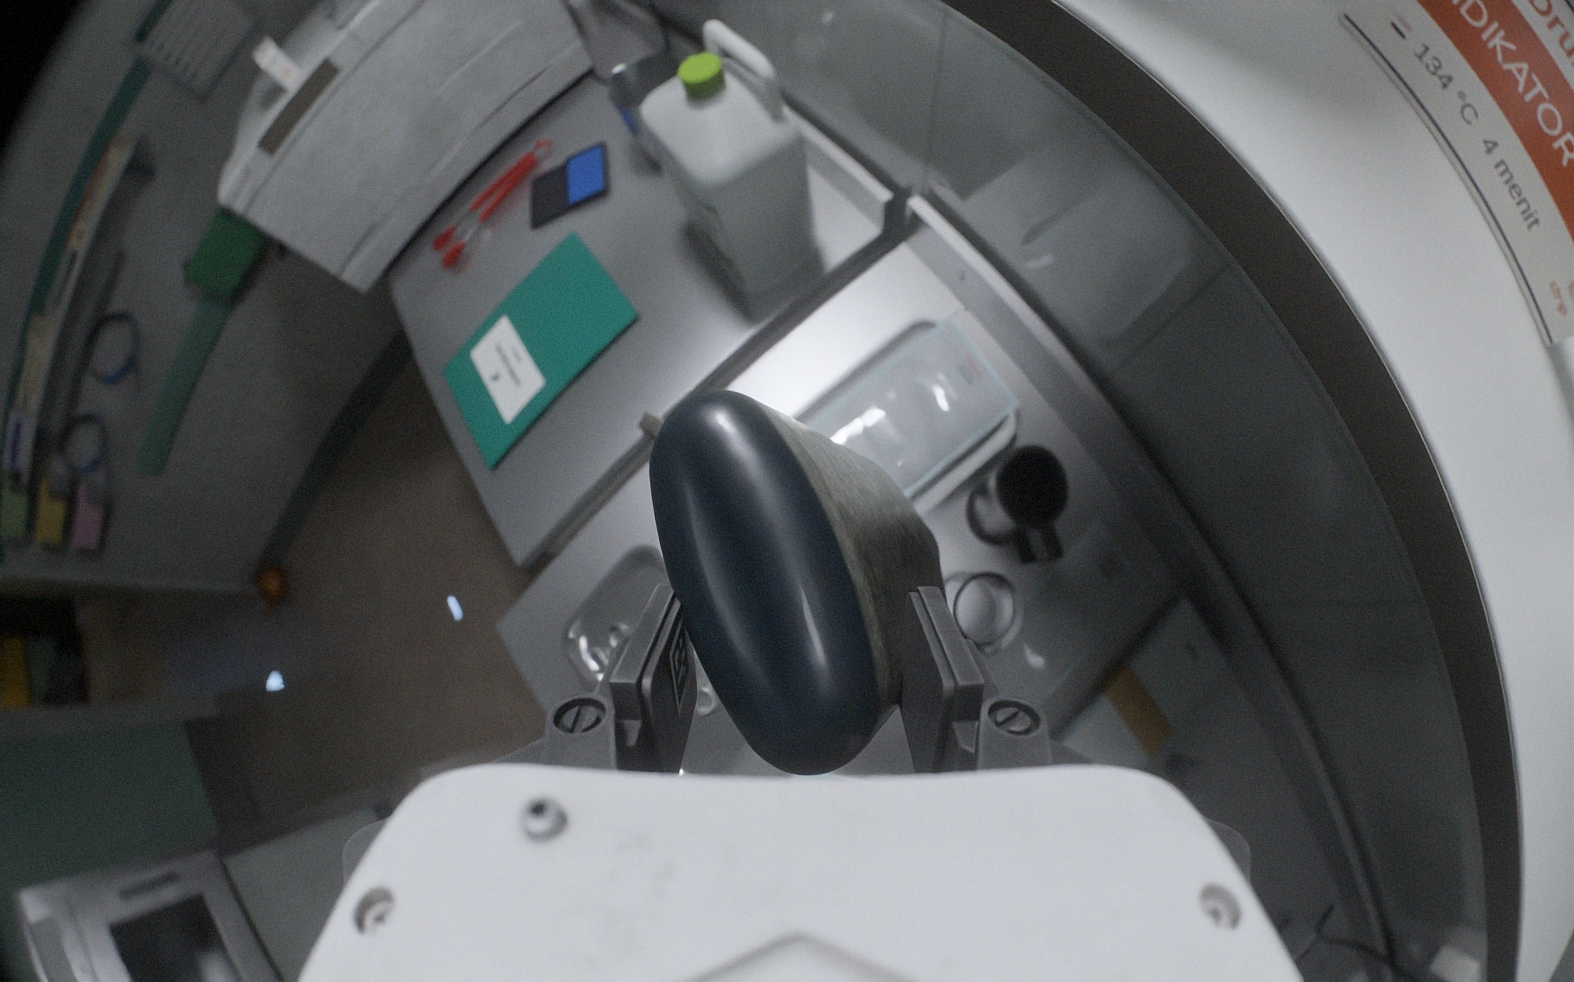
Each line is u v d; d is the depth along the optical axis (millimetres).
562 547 720
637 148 685
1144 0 68
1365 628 331
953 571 598
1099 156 314
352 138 454
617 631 617
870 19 373
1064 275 456
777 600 104
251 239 717
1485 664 60
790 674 104
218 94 374
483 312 684
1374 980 465
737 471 107
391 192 588
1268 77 66
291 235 475
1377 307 61
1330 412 270
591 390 660
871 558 129
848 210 655
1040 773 54
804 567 104
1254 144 65
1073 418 576
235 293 797
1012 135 371
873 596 120
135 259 406
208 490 1076
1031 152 370
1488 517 57
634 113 553
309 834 1030
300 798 1575
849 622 106
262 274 861
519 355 660
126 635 1836
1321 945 434
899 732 591
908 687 123
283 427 1281
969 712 92
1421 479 66
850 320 623
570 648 605
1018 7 79
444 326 688
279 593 1536
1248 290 279
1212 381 372
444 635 1556
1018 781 54
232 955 504
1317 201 63
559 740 75
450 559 1570
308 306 1091
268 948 664
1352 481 280
